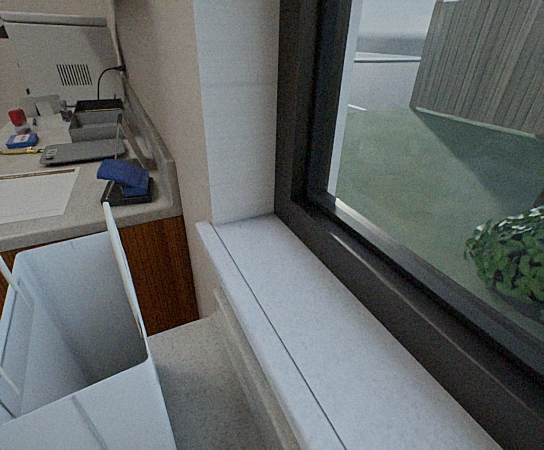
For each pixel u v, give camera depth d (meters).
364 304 0.288
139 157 0.795
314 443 0.190
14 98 2.020
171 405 0.332
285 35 0.311
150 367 0.168
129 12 0.789
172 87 0.462
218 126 0.343
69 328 0.294
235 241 0.376
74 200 0.670
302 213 0.361
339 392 0.218
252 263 0.341
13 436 0.142
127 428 0.183
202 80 0.312
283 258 0.350
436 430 0.198
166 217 0.664
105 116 1.225
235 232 0.393
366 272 0.275
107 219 0.182
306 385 0.223
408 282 0.257
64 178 0.766
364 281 0.281
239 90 0.334
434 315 0.227
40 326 0.242
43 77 1.393
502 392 0.182
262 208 0.429
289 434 0.266
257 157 0.385
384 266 0.275
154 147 0.779
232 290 0.304
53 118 1.295
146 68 0.718
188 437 0.306
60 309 0.281
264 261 0.344
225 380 0.357
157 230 0.670
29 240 0.563
